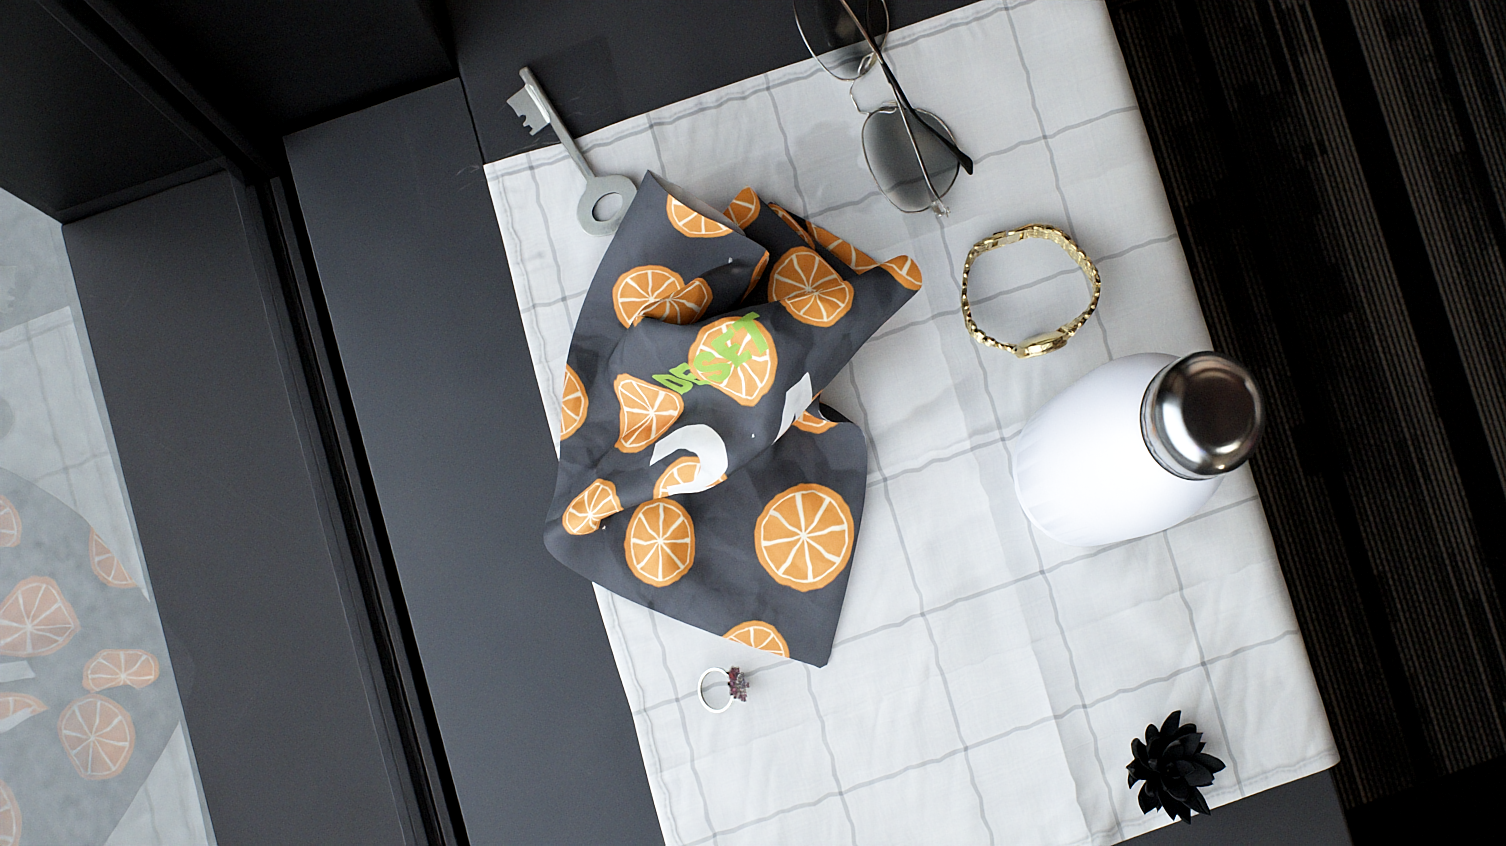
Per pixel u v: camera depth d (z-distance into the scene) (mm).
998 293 916
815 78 926
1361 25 1467
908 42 928
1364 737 1417
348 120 925
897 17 930
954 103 925
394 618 917
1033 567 904
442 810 908
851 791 895
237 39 797
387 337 915
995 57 927
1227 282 1449
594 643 902
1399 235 1452
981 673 899
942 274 916
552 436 910
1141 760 880
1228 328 1446
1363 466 1436
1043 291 916
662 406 880
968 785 895
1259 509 910
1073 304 916
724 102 925
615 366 881
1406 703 1420
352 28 829
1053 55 927
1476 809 1412
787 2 930
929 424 910
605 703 899
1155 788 875
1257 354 1444
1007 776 895
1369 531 1431
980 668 900
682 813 894
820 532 893
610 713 899
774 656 900
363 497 922
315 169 923
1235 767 896
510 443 911
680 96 926
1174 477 685
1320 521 1432
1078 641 901
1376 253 1451
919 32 928
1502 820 1412
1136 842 893
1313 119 1460
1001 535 904
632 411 897
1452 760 1416
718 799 894
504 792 895
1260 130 1460
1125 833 893
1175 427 645
